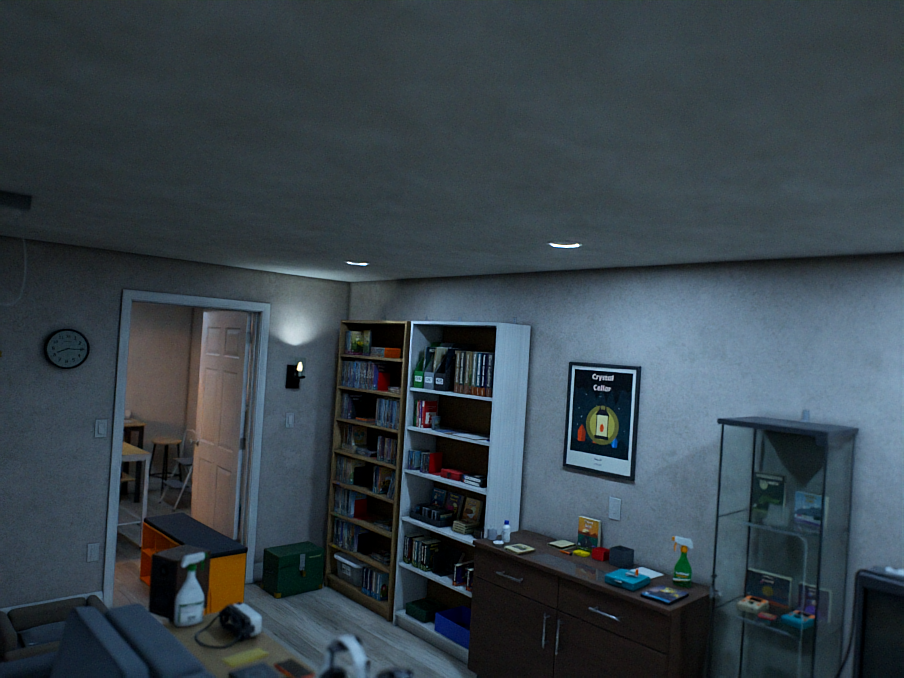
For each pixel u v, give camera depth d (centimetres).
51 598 411.1
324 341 539.3
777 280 301.8
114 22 108.5
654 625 287.9
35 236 383.0
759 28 97.8
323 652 395.9
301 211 261.2
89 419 423.3
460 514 439.5
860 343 275.6
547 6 95.7
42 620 397.9
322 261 421.3
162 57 121.5
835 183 175.6
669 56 108.9
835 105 124.1
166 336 776.3
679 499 330.8
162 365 774.2
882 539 265.6
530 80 122.3
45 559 408.3
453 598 439.9
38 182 235.6
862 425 273.3
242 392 507.1
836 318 282.9
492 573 359.0
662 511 337.1
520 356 399.9
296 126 157.0
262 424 503.0
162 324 772.8
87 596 424.4
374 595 462.1
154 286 448.1
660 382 342.1
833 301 284.1
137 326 754.1
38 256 401.2
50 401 408.0
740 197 197.0
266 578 485.0
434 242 318.0
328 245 349.4
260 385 501.2
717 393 319.6
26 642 371.5
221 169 202.2
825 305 286.4
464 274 445.3
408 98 135.0
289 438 520.5
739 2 91.1
